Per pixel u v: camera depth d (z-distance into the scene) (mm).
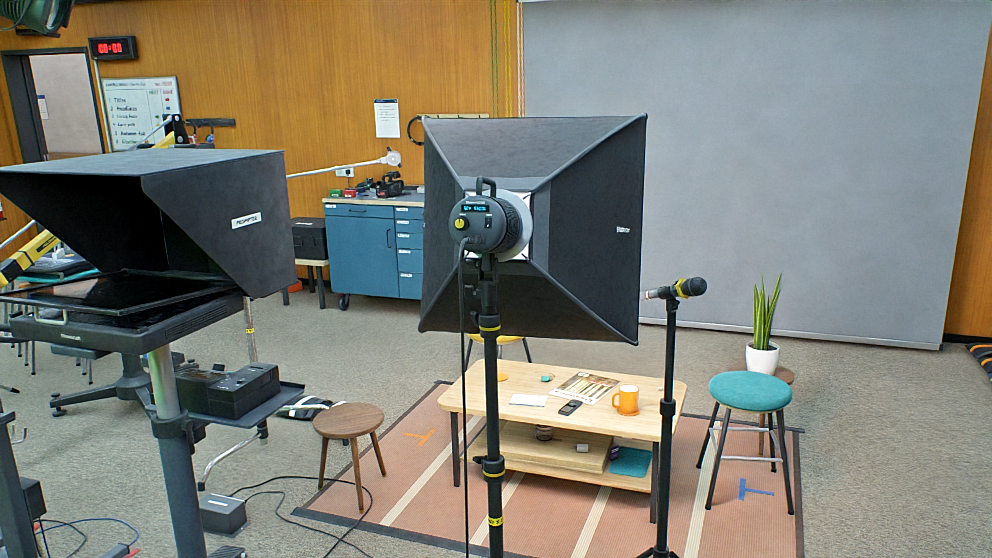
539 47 4891
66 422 3932
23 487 2498
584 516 2979
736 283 4859
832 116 4390
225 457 3343
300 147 6095
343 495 3171
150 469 3433
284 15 5813
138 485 3299
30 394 4301
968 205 4515
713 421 3198
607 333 1833
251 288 1875
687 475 3261
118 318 1701
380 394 4184
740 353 4657
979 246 4555
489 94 5398
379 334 5162
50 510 3121
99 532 2960
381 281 5463
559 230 1660
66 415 4016
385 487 3225
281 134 6126
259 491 3227
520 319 1839
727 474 3261
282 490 3230
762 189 4641
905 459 3359
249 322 3392
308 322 5454
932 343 4538
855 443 3512
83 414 4023
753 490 3131
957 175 4246
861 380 4214
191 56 6230
